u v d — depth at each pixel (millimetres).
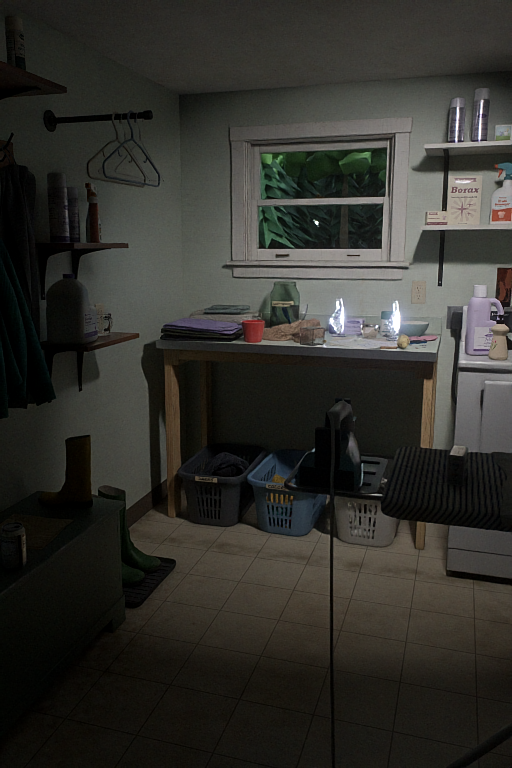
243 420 3778
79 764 1785
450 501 1206
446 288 3321
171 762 1790
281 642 2327
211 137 3531
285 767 1773
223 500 3232
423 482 1302
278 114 3407
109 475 3058
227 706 2006
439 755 1816
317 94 3332
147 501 3449
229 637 2357
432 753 1823
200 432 3872
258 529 3251
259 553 2998
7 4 2219
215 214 3603
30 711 1987
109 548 2328
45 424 2556
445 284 3318
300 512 3127
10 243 2168
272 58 2854
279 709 1993
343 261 3431
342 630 2400
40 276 2467
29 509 2308
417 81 3186
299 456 3605
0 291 2006
